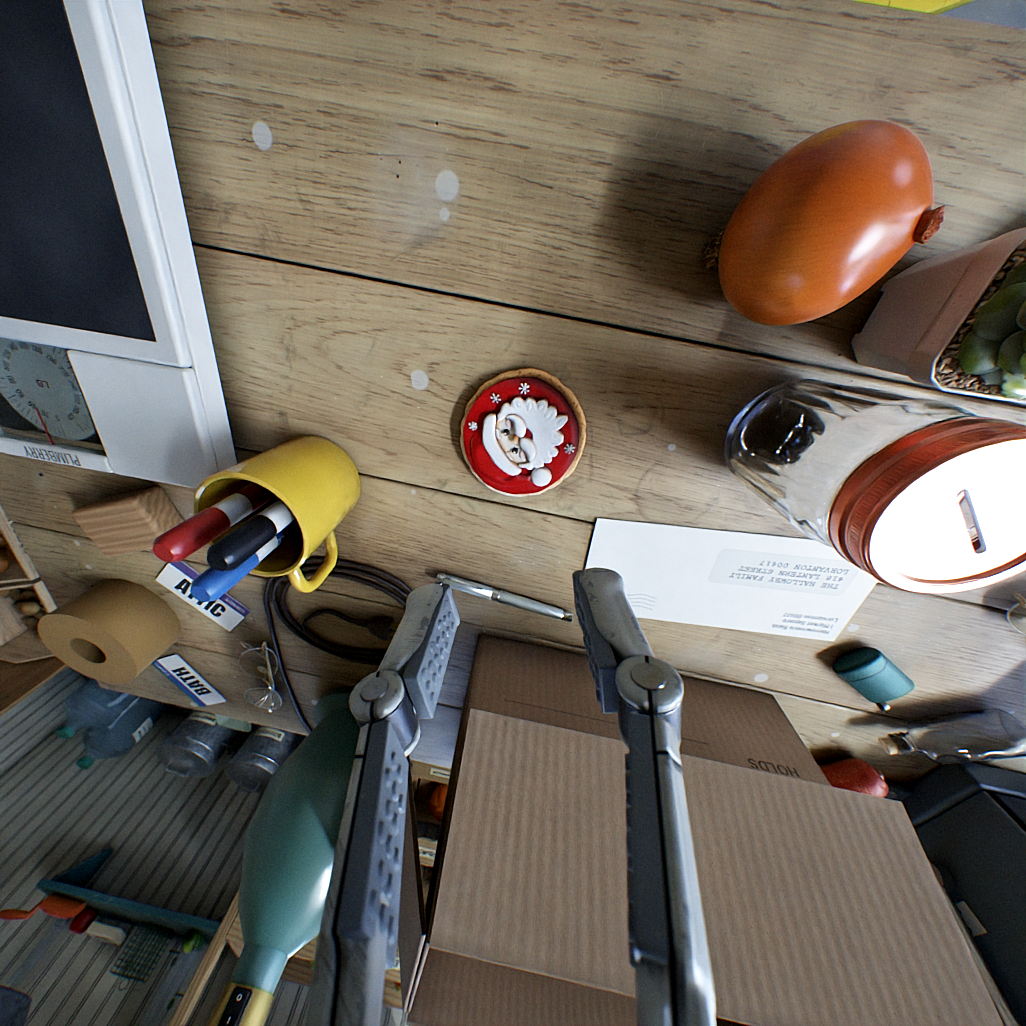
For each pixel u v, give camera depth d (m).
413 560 0.364
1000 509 0.143
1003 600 0.305
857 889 0.228
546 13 0.186
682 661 0.383
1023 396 0.168
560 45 0.190
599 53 0.190
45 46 0.179
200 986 1.132
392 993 1.438
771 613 0.338
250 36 0.203
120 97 0.188
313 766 0.382
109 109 0.188
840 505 0.164
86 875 1.569
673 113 0.197
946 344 0.174
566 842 0.229
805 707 0.392
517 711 0.325
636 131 0.202
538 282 0.241
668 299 0.236
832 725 0.399
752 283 0.183
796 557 0.308
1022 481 0.137
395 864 0.060
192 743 1.735
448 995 0.331
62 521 0.400
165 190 0.217
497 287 0.245
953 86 0.180
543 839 0.229
